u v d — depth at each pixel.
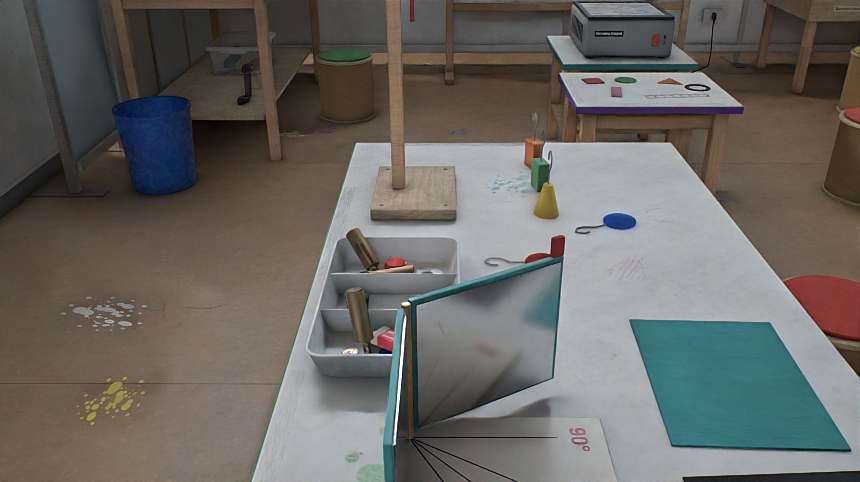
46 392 1.820
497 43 4.663
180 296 2.219
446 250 1.223
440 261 1.226
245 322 2.093
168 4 2.935
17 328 2.071
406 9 4.575
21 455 1.628
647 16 2.835
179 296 2.219
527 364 0.897
